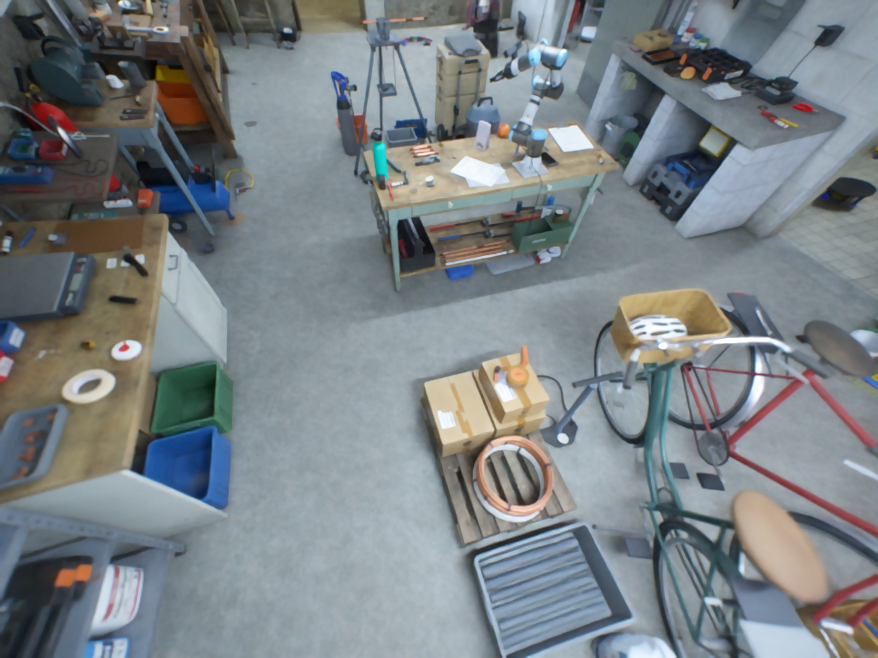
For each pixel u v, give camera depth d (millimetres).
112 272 1761
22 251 1807
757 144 2707
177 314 1961
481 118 3679
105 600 1515
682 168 3312
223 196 3102
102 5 3141
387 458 2148
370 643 1704
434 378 2462
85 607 1373
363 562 1863
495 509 1806
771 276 3067
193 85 3375
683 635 1772
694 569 1624
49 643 1275
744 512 1194
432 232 3052
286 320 2711
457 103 3889
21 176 1918
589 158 2540
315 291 2883
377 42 3199
